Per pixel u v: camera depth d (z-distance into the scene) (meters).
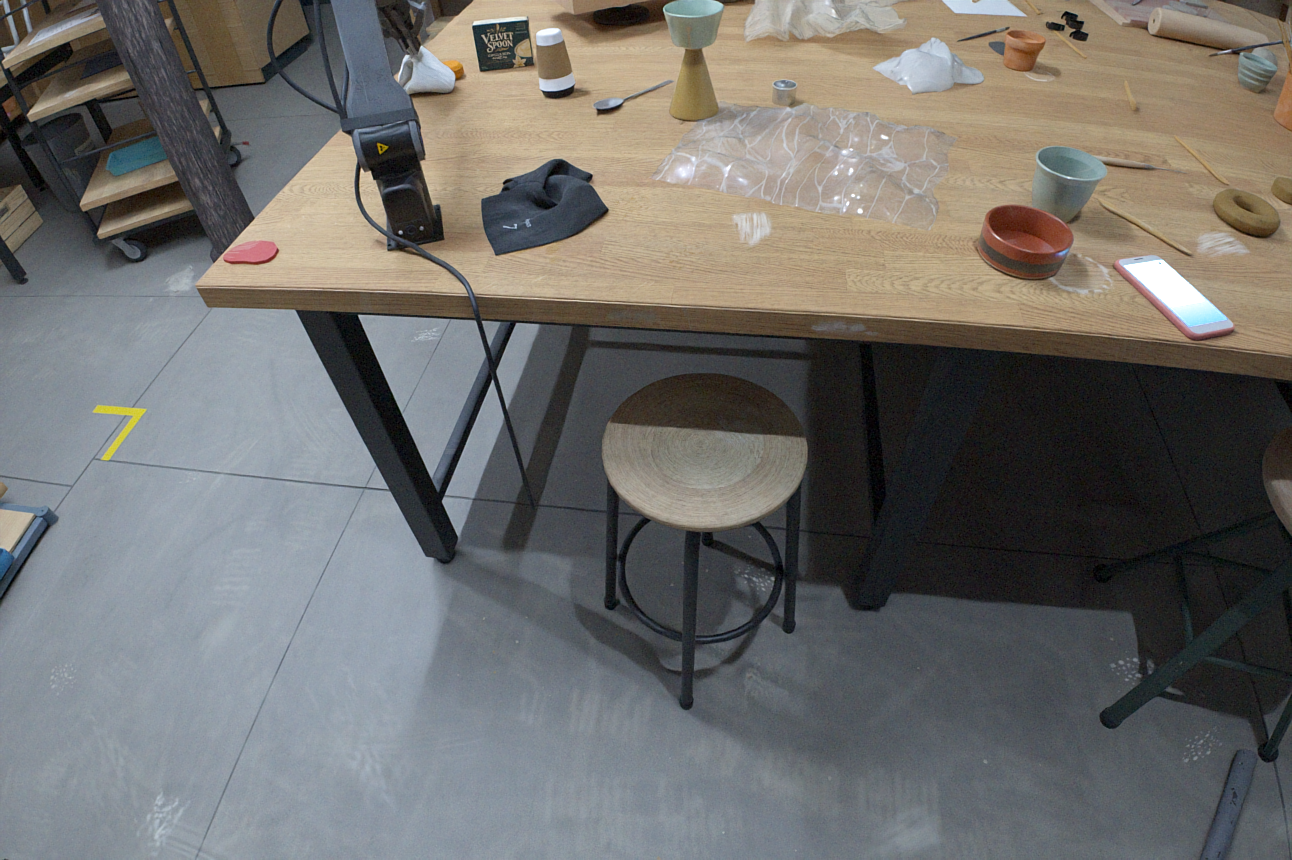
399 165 0.859
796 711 1.277
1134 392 1.757
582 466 1.689
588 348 1.974
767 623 1.396
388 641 1.412
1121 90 1.174
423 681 1.352
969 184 0.949
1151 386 1.768
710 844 1.137
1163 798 1.116
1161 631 1.322
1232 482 1.548
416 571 1.519
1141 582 1.398
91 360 2.090
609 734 1.268
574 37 1.417
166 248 2.509
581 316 0.835
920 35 1.358
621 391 1.853
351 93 0.805
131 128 2.619
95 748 1.271
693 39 1.015
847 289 0.802
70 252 2.573
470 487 1.665
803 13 1.358
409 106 0.827
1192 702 1.222
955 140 1.032
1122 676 1.270
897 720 1.254
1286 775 1.105
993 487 1.583
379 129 0.823
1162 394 1.747
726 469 0.956
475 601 1.463
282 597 1.490
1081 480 1.581
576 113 1.156
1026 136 1.046
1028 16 1.451
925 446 1.001
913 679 1.302
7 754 1.257
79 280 2.422
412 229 0.893
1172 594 1.373
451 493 1.656
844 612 1.402
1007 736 1.218
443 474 1.474
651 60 1.303
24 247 2.655
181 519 1.646
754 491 0.929
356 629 1.432
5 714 1.315
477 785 1.218
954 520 1.531
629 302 0.810
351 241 0.930
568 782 1.216
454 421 1.812
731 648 1.365
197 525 1.631
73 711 1.323
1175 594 1.373
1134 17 1.419
